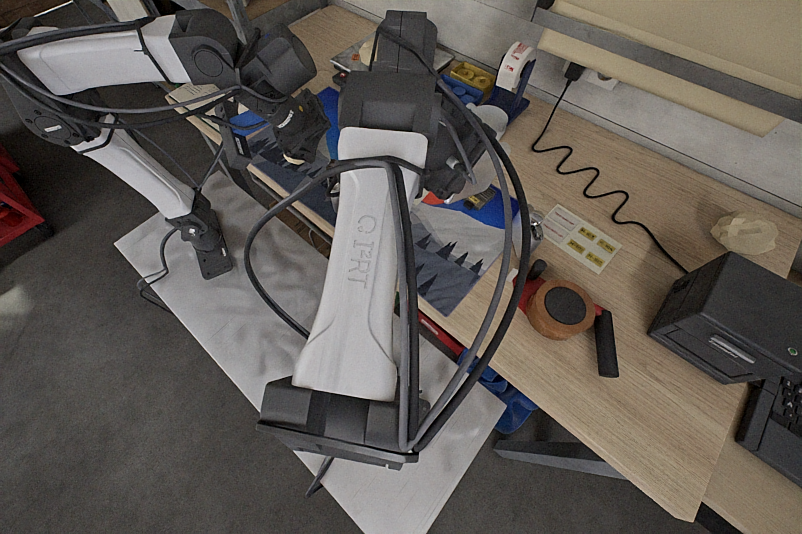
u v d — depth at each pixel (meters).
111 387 1.473
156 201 0.615
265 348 0.671
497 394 1.386
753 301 0.509
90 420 1.411
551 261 0.697
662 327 0.575
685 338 0.557
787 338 0.481
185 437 1.369
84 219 1.930
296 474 1.295
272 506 1.249
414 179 0.224
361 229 0.211
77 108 0.451
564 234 0.726
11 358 1.549
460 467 0.563
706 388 0.570
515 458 1.146
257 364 0.656
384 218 0.212
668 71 0.572
